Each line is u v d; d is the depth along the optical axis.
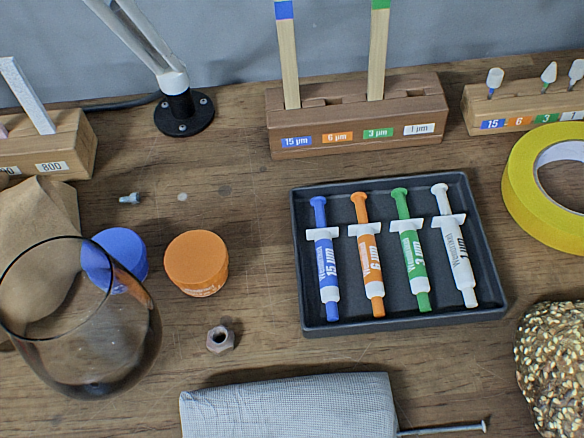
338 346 0.419
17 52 0.552
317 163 0.518
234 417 0.369
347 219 0.478
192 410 0.368
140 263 0.439
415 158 0.515
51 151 0.489
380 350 0.415
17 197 0.414
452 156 0.513
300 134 0.496
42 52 0.554
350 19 0.552
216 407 0.369
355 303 0.434
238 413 0.369
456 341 0.416
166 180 0.518
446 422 0.384
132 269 0.433
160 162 0.531
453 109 0.546
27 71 0.571
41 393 0.413
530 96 0.511
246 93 0.576
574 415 0.351
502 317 0.424
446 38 0.580
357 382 0.383
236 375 0.411
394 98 0.499
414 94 0.508
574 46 0.602
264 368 0.413
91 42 0.550
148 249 0.477
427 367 0.406
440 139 0.517
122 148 0.543
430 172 0.505
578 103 0.503
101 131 0.558
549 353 0.372
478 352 0.410
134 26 0.394
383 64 0.468
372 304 0.423
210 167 0.523
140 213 0.499
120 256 0.440
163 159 0.532
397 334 0.421
